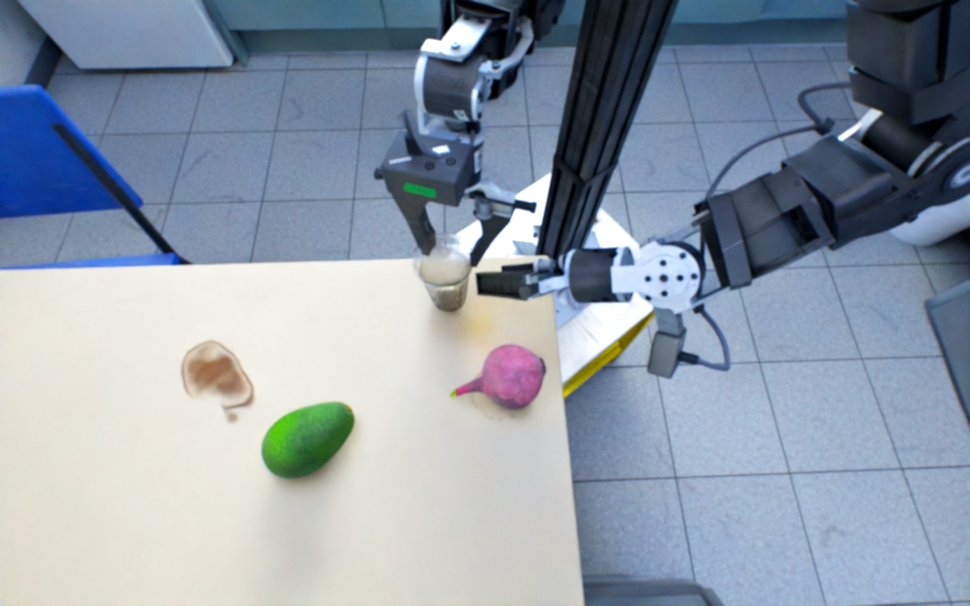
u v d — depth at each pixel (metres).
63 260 1.456
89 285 0.621
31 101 0.670
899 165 0.378
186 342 0.591
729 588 1.125
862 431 1.275
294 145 1.645
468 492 0.525
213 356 0.584
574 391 1.310
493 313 0.610
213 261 1.460
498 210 0.495
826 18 1.766
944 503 1.205
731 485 1.217
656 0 0.410
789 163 0.403
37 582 0.486
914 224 1.448
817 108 1.739
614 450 1.248
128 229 1.503
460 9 0.425
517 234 0.959
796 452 1.251
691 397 1.307
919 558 1.154
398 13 1.621
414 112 1.711
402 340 0.595
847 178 0.370
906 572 1.142
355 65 1.802
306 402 0.563
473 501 0.521
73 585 0.486
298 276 0.629
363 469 0.533
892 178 0.370
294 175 1.594
